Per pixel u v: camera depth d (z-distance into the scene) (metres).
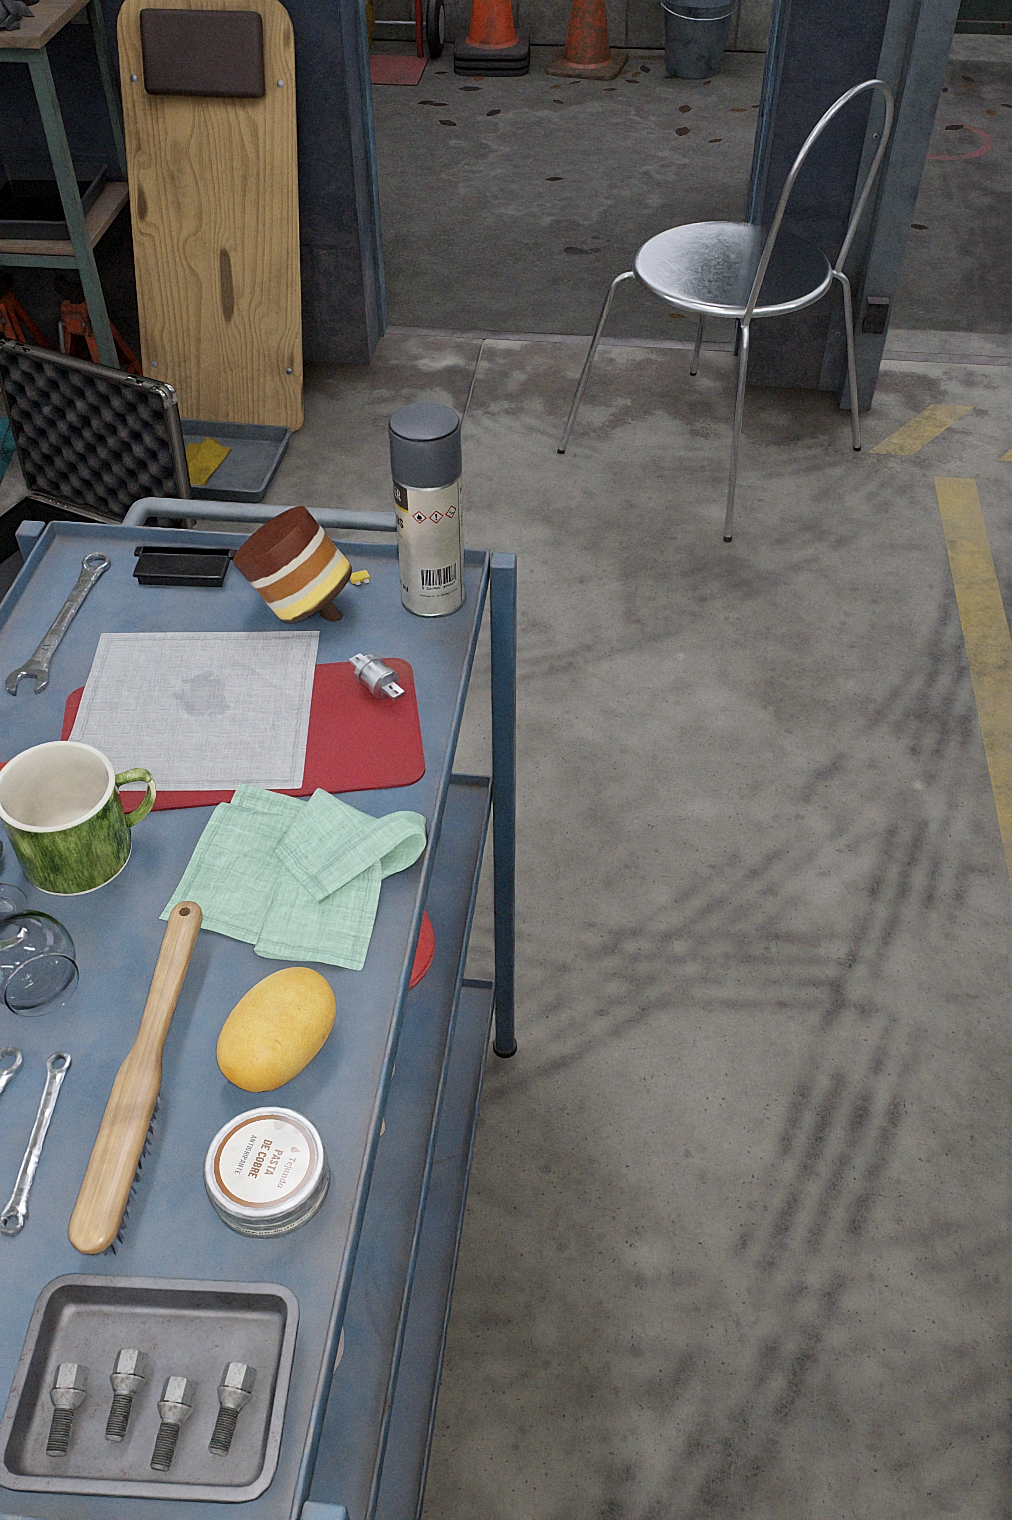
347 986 0.991
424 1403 1.498
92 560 1.351
